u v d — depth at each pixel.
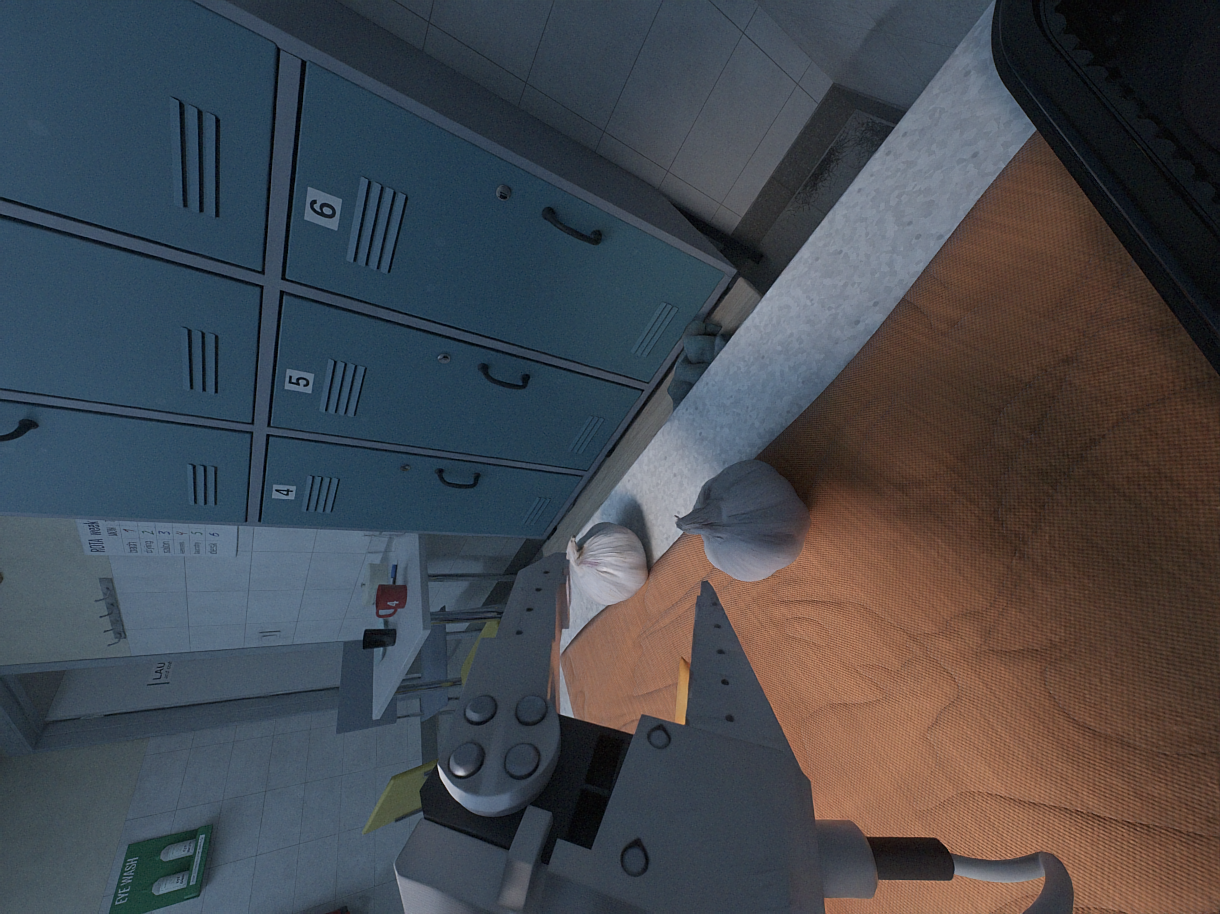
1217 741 0.107
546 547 1.375
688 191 1.243
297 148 0.625
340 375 0.822
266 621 2.147
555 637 0.121
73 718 2.555
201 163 0.564
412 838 0.078
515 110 0.937
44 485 0.815
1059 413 0.137
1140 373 0.125
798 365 0.215
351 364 0.813
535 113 1.018
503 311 0.825
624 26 0.953
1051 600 0.133
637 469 0.307
